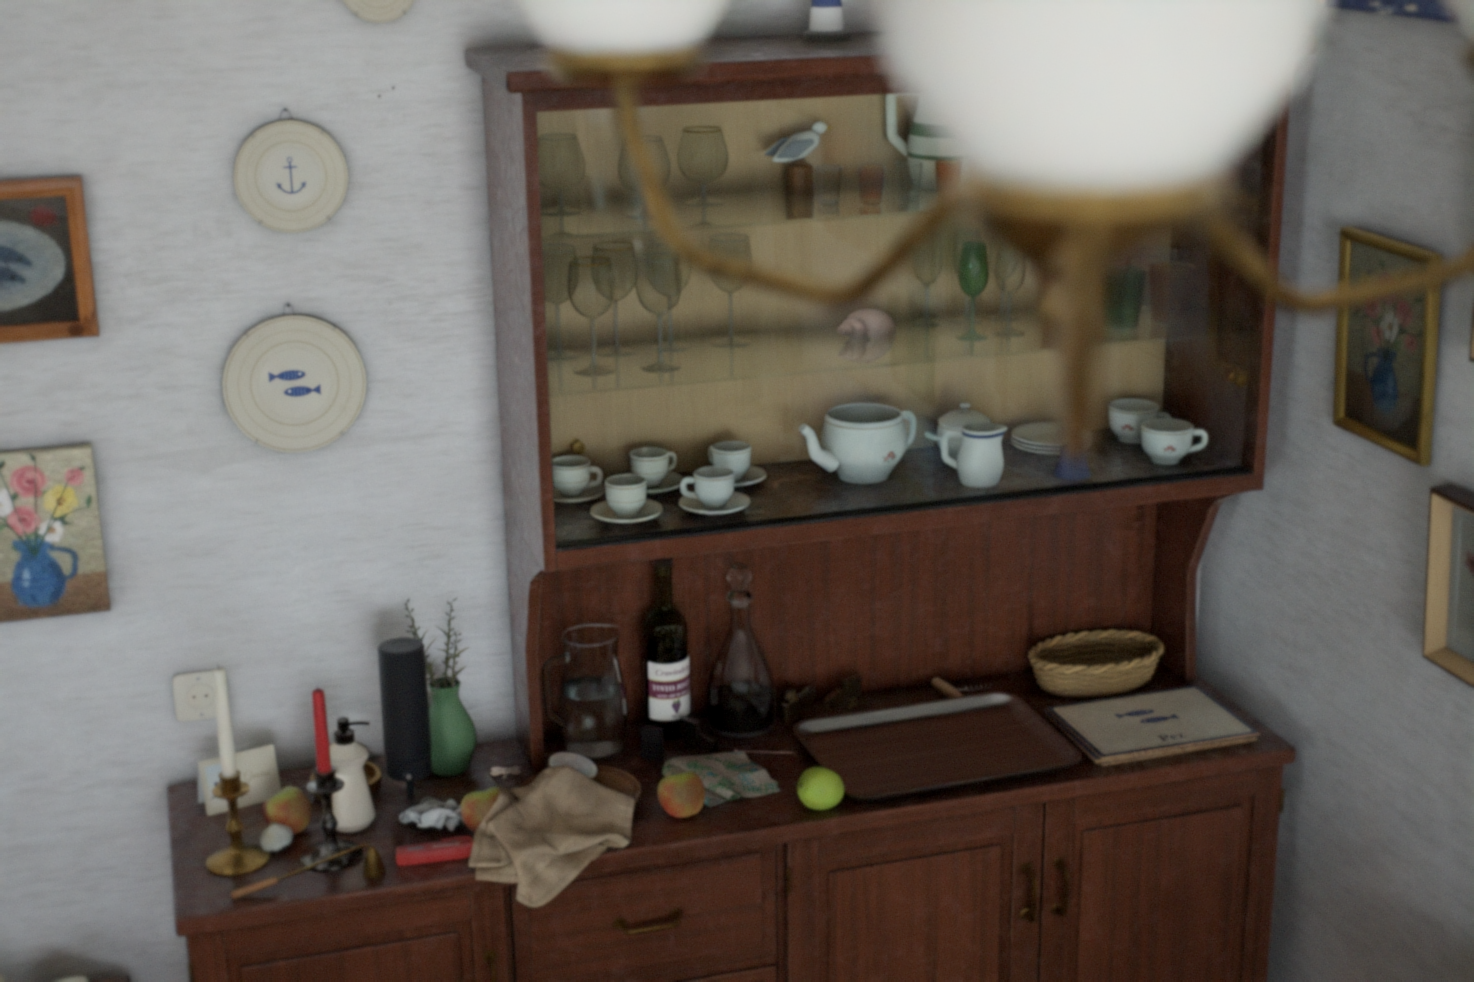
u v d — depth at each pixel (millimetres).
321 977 2938
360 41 3011
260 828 3090
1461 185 2868
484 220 3144
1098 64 450
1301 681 3418
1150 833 3296
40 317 2987
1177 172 480
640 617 3384
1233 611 3617
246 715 3266
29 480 3028
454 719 3225
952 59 466
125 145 2958
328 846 2983
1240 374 3213
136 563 3142
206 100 2972
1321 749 3379
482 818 3028
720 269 831
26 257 2951
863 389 3378
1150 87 453
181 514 3140
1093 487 3214
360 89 3031
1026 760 3274
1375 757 3225
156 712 3221
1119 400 3489
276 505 3179
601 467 3283
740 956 3152
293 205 3046
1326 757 3366
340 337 3114
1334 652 3310
